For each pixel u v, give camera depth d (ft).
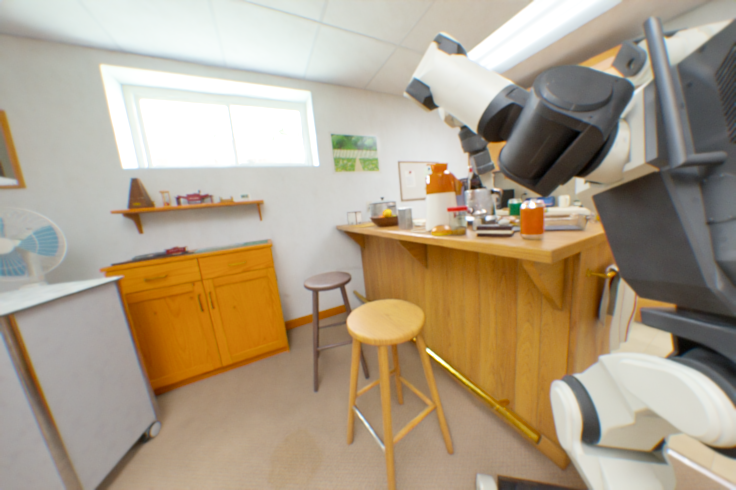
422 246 4.454
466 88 1.189
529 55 6.167
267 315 5.293
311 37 4.847
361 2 4.109
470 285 3.619
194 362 4.658
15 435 2.218
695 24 4.856
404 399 3.947
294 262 6.767
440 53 1.278
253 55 5.197
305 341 6.083
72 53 4.266
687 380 0.858
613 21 5.062
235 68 5.565
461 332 3.959
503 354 3.236
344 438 3.338
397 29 4.858
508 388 3.237
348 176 7.341
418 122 8.468
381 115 7.706
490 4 4.385
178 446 3.386
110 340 3.081
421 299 4.930
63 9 3.553
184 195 5.358
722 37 0.668
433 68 1.294
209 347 4.738
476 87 1.157
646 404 1.062
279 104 6.858
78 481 2.475
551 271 2.248
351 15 4.378
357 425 3.532
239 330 5.029
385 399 2.399
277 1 3.911
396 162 8.160
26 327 2.247
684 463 2.561
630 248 1.022
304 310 7.036
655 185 0.841
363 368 4.510
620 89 0.833
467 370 3.958
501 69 6.780
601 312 2.568
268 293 5.264
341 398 4.092
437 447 3.086
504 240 2.344
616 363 1.244
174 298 4.409
